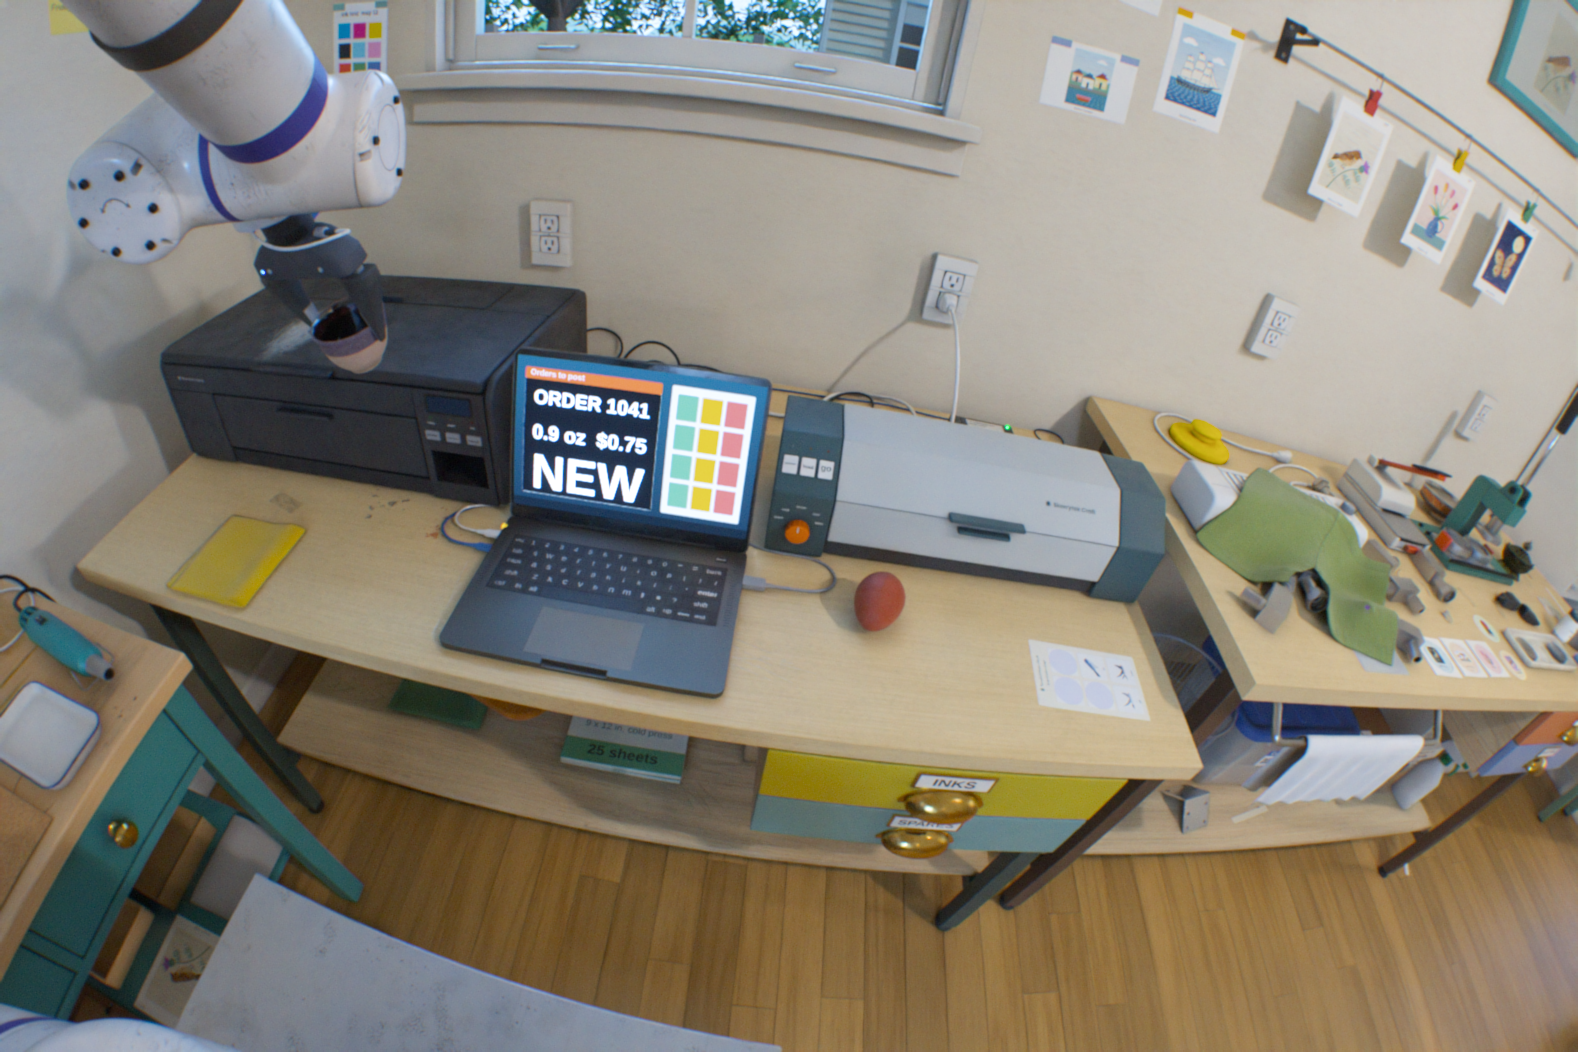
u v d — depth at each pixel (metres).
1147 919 1.199
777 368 1.180
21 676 0.462
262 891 0.364
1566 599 1.121
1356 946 1.113
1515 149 0.686
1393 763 0.666
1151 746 0.657
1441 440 1.114
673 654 0.661
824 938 1.129
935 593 0.808
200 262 0.897
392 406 0.710
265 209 0.334
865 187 0.961
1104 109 0.837
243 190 0.311
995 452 0.809
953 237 1.001
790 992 1.037
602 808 1.071
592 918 1.089
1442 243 0.784
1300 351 1.046
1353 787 0.712
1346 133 0.717
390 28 0.785
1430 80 0.669
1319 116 0.769
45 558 0.652
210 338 0.707
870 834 0.756
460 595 0.684
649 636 0.674
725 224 1.014
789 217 1.001
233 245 0.971
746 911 1.153
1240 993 1.049
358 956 0.353
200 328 0.728
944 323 1.100
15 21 0.357
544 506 0.779
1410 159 0.768
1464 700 0.642
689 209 0.999
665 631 0.683
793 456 0.765
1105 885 1.265
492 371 0.715
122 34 0.147
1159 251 0.972
